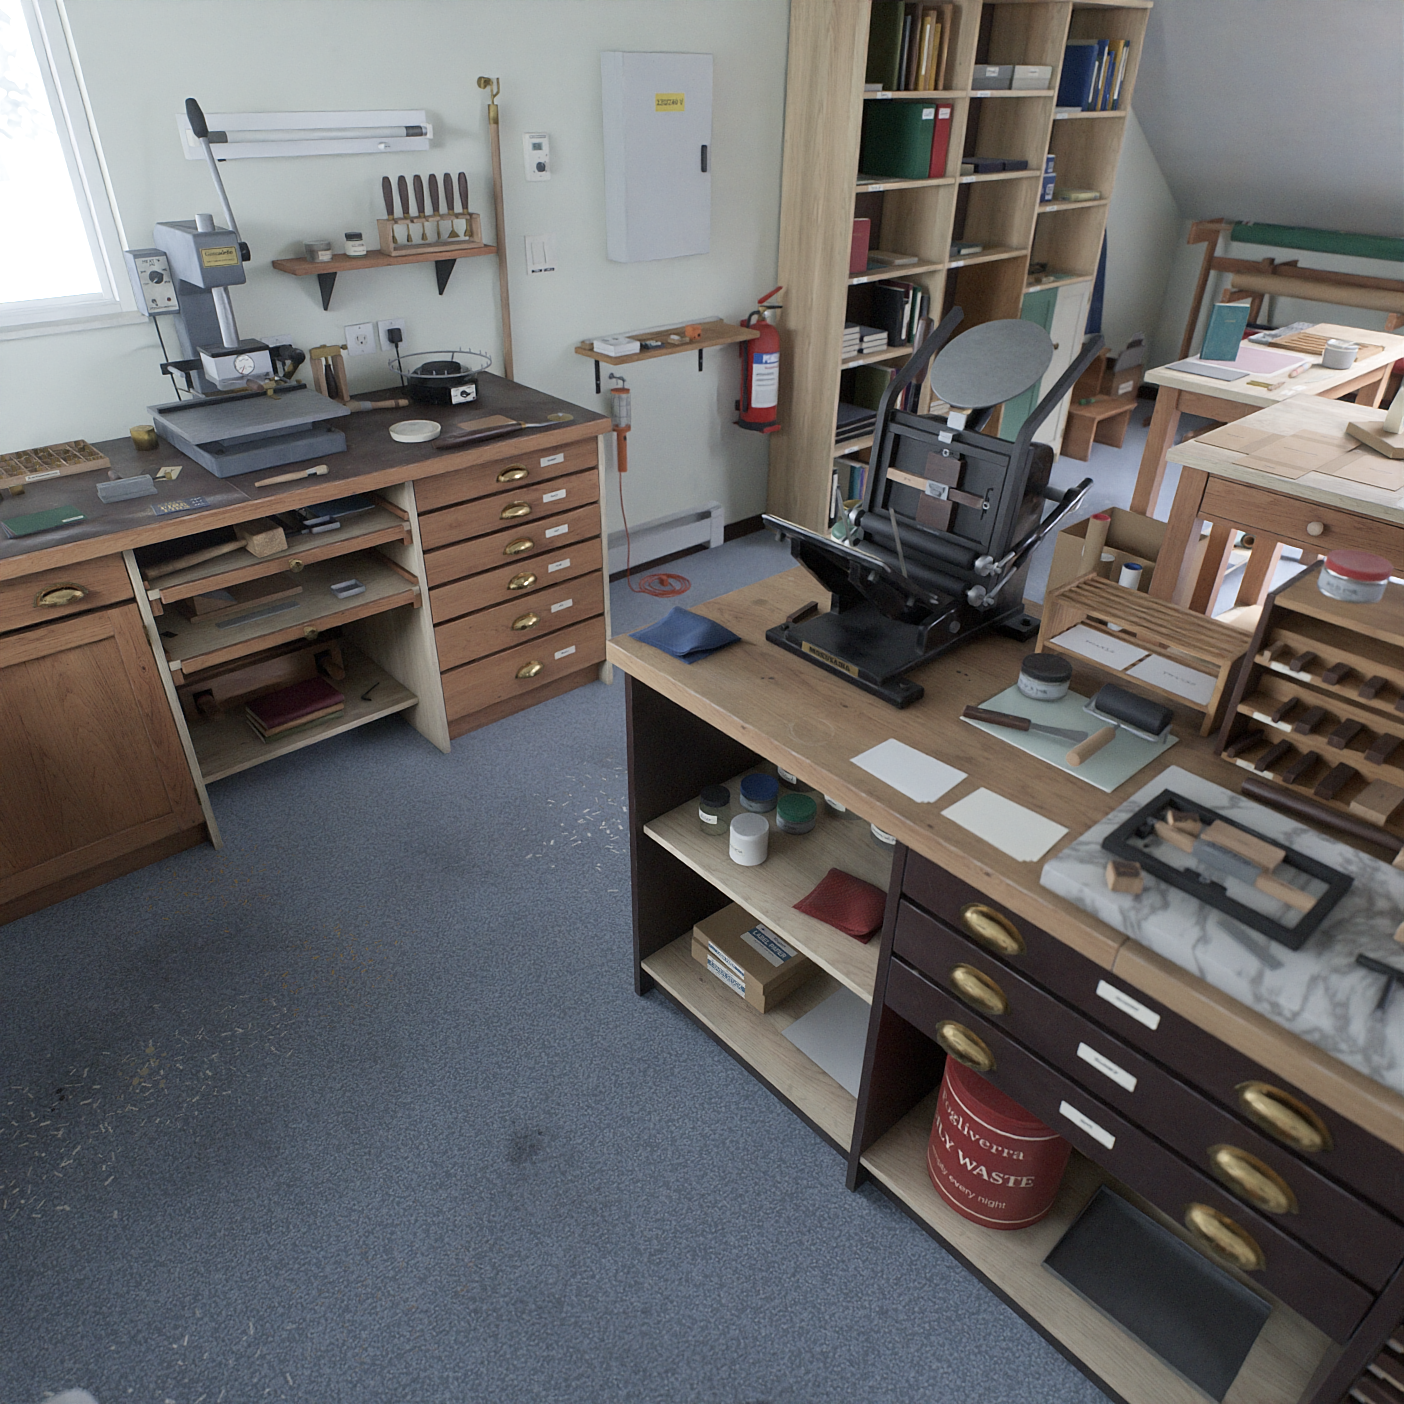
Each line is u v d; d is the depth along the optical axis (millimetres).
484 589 2851
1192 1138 1219
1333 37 4019
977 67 3725
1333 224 5200
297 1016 2173
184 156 2490
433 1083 2036
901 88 3556
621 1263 1738
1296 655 1387
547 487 2853
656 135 3206
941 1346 1632
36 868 2333
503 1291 1695
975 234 4510
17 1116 1961
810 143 3594
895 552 1732
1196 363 3441
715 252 3687
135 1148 1907
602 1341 1632
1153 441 3462
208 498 2293
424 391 2887
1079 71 4239
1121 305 5740
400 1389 1569
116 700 2307
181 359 2667
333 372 2945
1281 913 1170
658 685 1686
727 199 3627
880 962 1551
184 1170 1871
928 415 1715
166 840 2573
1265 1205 1144
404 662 2983
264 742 2783
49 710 2220
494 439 2673
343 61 2637
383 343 3000
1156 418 3428
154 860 2573
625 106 3095
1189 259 5847
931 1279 1722
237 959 2308
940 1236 1759
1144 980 1152
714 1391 1572
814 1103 1884
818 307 3822
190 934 2371
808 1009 2070
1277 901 1187
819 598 1908
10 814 2254
